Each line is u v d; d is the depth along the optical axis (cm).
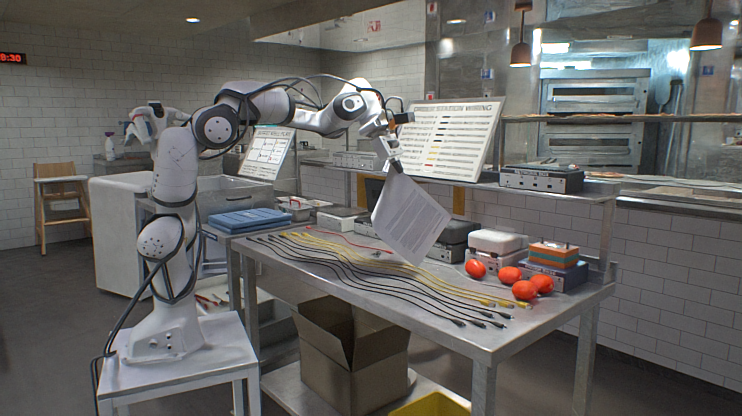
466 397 228.4
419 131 181.1
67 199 521.2
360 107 141.4
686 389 234.6
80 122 519.1
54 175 495.7
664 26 465.2
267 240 189.0
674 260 233.4
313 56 706.8
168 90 575.8
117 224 341.6
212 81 610.3
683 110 483.7
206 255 389.4
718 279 220.6
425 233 150.9
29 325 309.7
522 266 139.1
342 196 430.6
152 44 556.5
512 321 113.2
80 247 497.5
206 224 218.0
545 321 113.4
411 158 178.8
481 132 160.1
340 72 682.0
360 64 647.4
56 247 497.8
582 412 147.1
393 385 185.0
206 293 300.5
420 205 149.8
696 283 227.6
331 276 145.8
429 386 197.4
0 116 472.5
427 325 112.1
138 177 358.6
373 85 632.8
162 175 122.4
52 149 505.4
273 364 259.6
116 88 537.9
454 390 234.3
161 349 129.3
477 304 123.5
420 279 142.8
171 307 129.2
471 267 142.6
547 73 583.5
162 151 121.8
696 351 231.3
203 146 127.5
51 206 512.1
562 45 552.8
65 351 274.9
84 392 233.6
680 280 232.6
